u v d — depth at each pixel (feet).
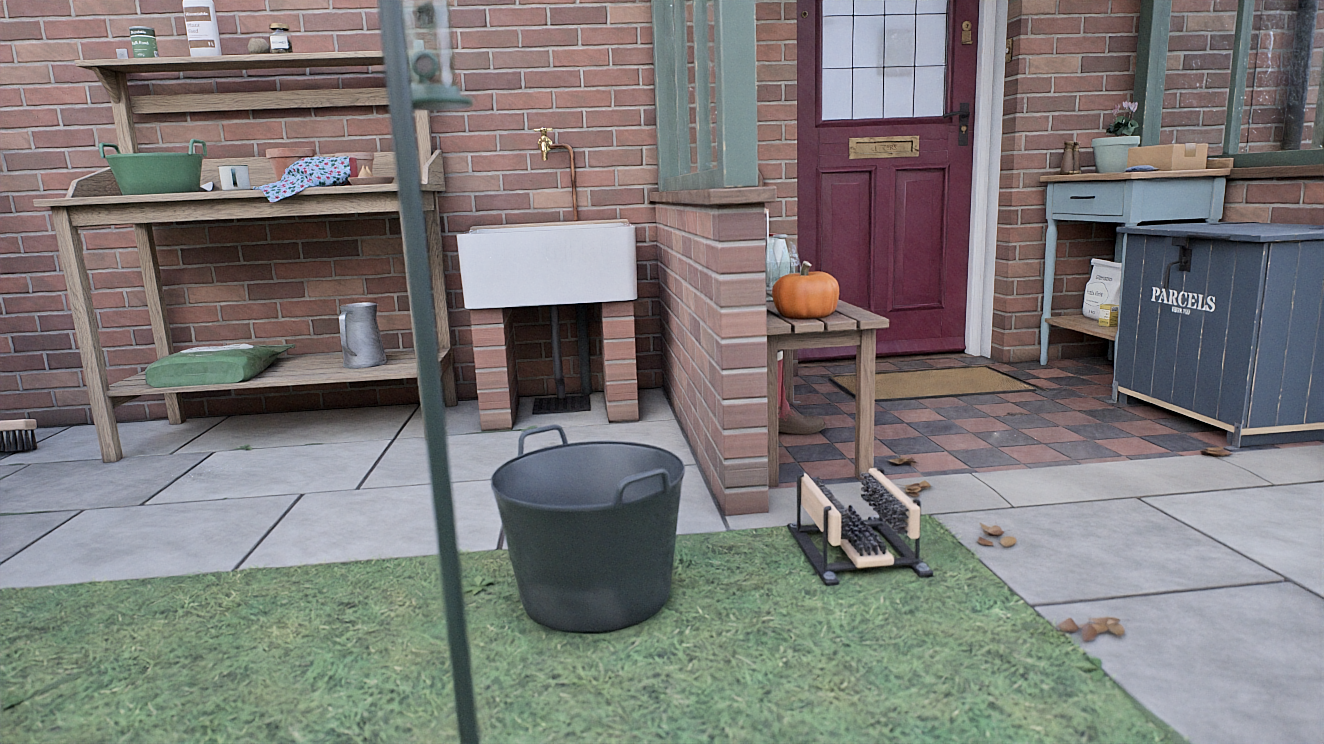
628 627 4.937
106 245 9.861
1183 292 8.065
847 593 5.233
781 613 5.023
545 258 8.771
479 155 10.085
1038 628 4.726
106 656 4.847
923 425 8.650
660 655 4.623
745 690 4.265
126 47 9.409
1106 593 5.081
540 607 4.918
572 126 10.124
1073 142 10.332
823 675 4.366
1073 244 11.151
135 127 9.606
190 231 9.927
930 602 5.075
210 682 4.537
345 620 5.161
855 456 7.176
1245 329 7.332
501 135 10.060
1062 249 11.150
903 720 3.970
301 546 6.313
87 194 8.756
